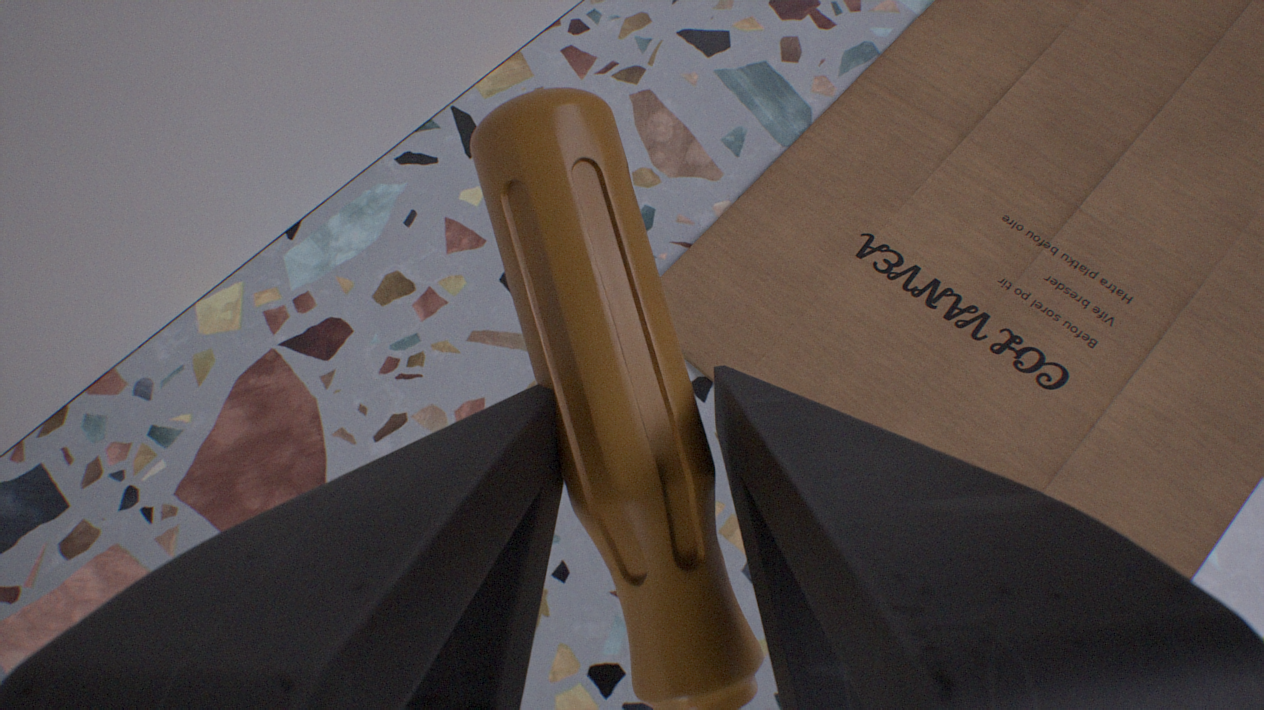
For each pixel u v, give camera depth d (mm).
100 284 334
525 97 115
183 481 345
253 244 377
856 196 365
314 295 372
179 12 285
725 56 403
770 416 97
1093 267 344
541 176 113
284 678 52
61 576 334
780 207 366
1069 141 367
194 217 345
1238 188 352
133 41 281
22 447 356
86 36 269
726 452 118
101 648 56
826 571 69
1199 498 307
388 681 62
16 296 312
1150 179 357
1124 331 333
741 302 351
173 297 364
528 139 114
